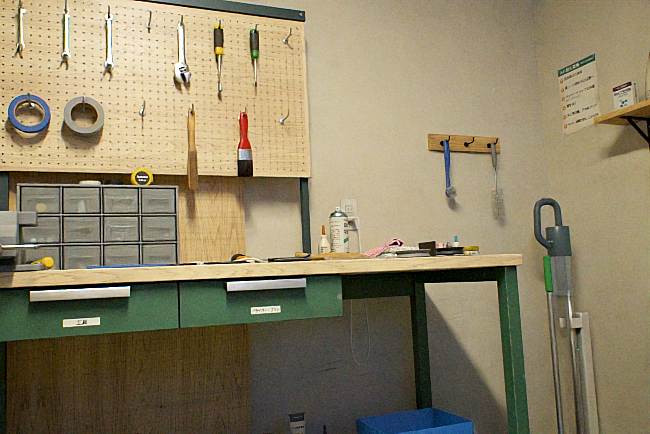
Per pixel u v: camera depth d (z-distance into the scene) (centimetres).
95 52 187.9
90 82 186.3
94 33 188.4
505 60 267.2
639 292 223.9
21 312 125.5
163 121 193.6
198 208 202.7
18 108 177.7
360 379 223.6
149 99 192.6
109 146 186.3
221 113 201.3
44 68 181.7
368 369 225.3
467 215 250.1
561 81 259.5
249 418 201.4
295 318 148.2
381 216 234.6
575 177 252.8
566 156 257.5
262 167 204.6
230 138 201.5
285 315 147.3
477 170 254.7
